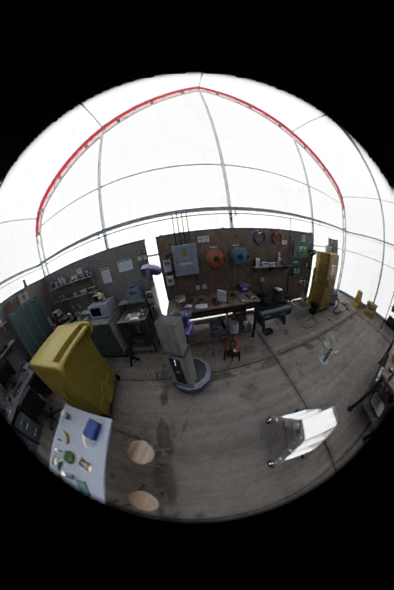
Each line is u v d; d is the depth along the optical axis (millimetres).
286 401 1197
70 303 2300
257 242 2227
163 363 2221
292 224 2430
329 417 393
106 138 1044
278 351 2043
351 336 1584
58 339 967
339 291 3412
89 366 1231
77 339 1057
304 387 1264
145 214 2156
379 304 1404
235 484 359
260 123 1046
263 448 724
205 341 2420
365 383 588
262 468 474
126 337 2528
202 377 1641
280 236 2204
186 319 1373
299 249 2194
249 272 2497
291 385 1386
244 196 2144
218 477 495
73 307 2351
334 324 2128
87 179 1522
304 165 1548
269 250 2334
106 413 1098
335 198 1941
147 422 1222
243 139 1440
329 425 330
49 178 961
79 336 1105
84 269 2059
